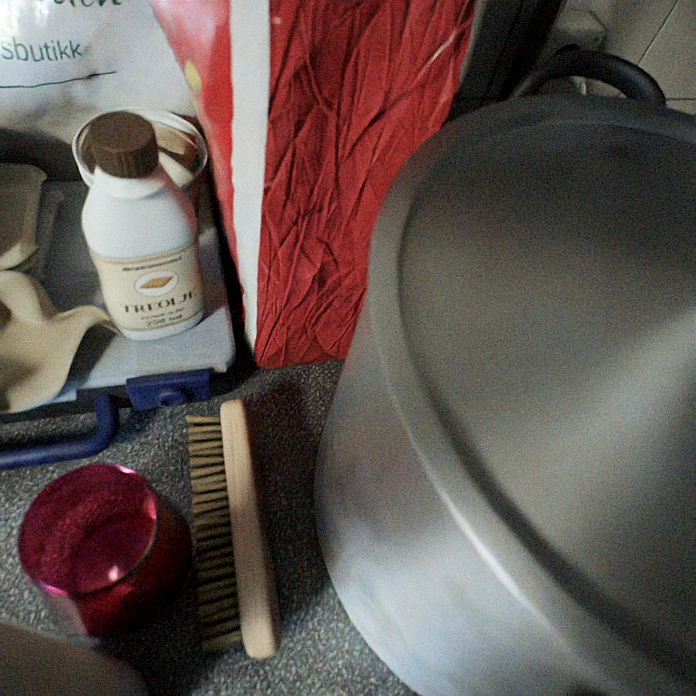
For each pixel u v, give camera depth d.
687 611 0.163
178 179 0.366
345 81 0.261
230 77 0.249
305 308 0.380
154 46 0.388
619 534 0.173
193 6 0.246
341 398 0.283
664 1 0.616
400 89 0.272
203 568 0.321
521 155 0.273
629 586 0.164
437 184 0.250
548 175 0.268
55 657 0.175
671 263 0.248
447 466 0.166
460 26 0.258
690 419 0.202
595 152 0.287
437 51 0.262
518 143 0.278
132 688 0.274
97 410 0.375
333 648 0.348
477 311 0.212
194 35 0.256
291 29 0.227
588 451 0.187
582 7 0.596
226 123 0.269
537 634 0.165
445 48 0.262
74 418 0.398
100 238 0.293
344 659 0.345
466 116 0.268
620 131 0.302
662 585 0.166
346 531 0.290
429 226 0.233
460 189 0.250
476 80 0.641
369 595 0.296
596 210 0.260
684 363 0.217
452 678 0.257
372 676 0.343
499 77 0.646
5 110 0.390
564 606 0.150
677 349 0.220
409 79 0.269
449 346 0.201
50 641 0.188
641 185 0.278
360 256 0.354
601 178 0.275
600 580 0.164
